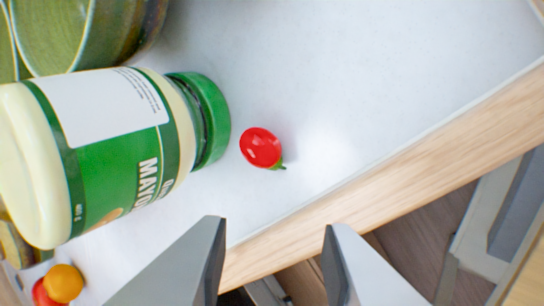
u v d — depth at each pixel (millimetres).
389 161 146
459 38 131
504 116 113
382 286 82
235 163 214
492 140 118
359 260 93
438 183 133
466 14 127
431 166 133
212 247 99
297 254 182
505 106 112
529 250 261
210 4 191
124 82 149
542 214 267
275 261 191
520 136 112
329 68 165
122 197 143
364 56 155
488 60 127
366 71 156
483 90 132
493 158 119
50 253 444
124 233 314
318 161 183
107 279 370
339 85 165
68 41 219
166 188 169
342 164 176
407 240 1122
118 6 149
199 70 209
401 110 153
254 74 189
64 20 219
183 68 215
